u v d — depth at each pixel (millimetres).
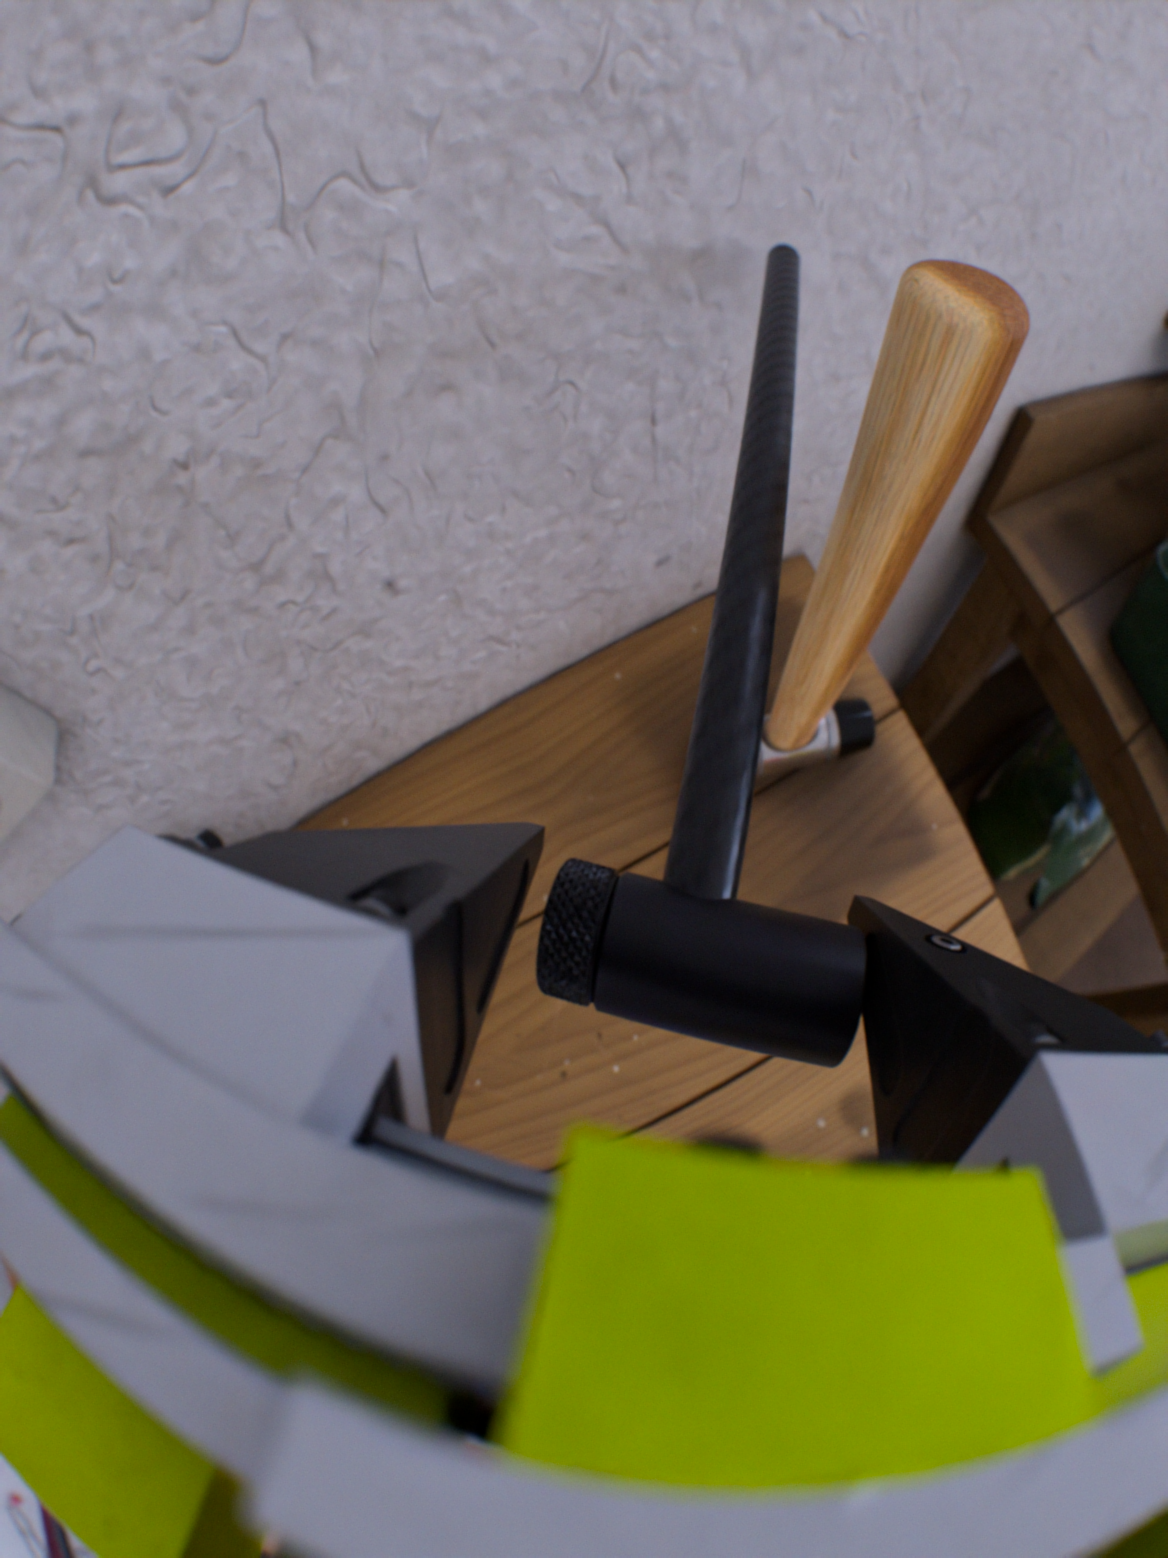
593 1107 326
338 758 372
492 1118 330
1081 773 706
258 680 278
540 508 284
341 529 234
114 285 98
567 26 97
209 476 176
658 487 308
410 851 79
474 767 398
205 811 336
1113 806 477
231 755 310
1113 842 900
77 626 181
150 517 171
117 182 73
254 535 210
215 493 183
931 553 531
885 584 185
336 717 338
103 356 113
